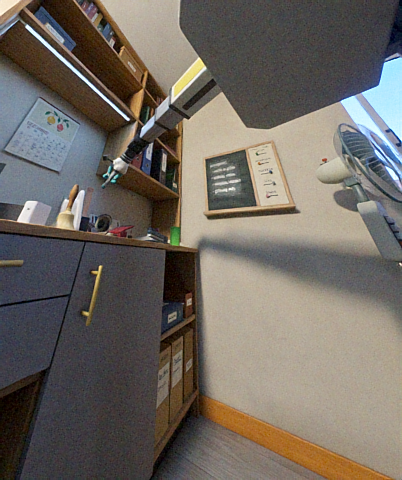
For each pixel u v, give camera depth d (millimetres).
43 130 873
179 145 1757
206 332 985
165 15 1343
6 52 785
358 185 727
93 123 1176
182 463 642
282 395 750
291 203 996
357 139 726
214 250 1164
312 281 860
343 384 687
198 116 1868
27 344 353
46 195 829
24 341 351
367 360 683
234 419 781
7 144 733
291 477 613
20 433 335
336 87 303
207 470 624
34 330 367
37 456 332
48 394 365
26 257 382
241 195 1230
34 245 399
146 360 609
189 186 1509
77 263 474
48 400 363
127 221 1257
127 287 604
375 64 266
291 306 859
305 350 774
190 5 212
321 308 805
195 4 211
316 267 876
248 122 388
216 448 697
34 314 373
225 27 230
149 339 641
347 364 702
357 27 225
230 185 1308
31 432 335
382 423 612
